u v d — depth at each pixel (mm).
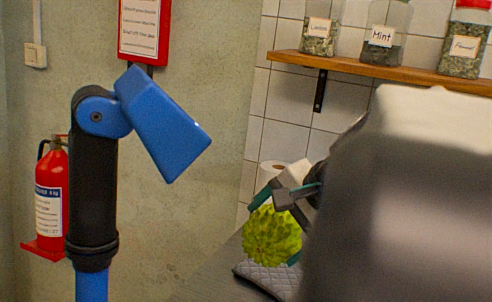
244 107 1338
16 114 1749
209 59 1348
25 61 1620
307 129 1267
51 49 1595
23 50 1652
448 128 147
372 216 59
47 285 1923
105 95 368
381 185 64
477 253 55
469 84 883
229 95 1349
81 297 426
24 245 1605
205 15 1319
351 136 86
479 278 52
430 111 169
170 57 1402
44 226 1572
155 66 1433
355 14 1141
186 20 1349
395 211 60
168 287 1638
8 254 1938
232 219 1452
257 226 651
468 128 150
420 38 1093
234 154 1391
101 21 1477
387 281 53
